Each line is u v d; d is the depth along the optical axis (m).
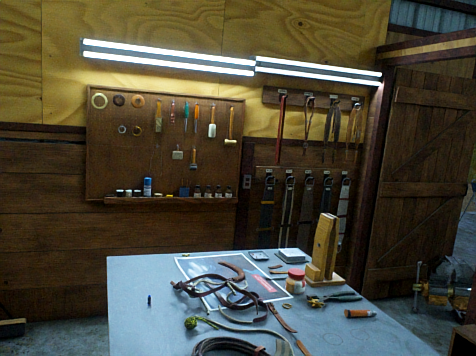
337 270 3.570
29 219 2.618
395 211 3.415
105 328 2.768
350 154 3.354
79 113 2.584
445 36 2.575
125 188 2.753
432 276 3.245
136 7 2.564
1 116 2.439
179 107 2.792
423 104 3.250
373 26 3.171
